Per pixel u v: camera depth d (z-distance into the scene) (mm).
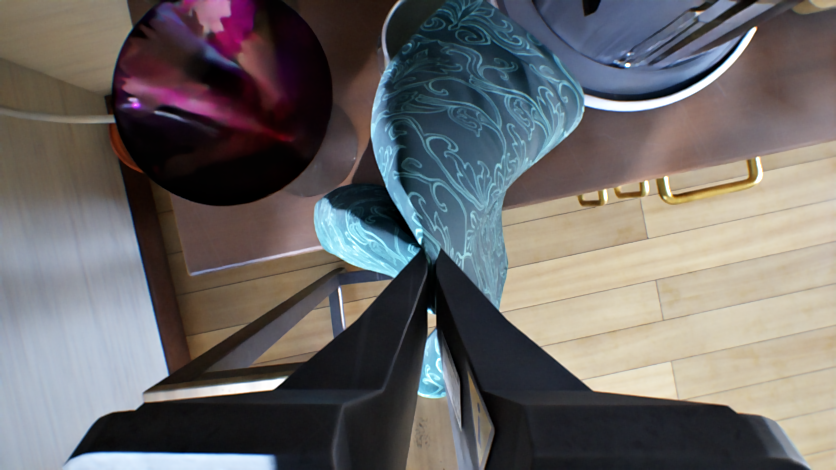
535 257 1275
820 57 367
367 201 201
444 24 229
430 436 389
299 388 73
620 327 1282
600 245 1274
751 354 1285
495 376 75
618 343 1283
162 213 1271
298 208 371
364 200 205
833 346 1284
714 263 1276
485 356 80
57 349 863
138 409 51
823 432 1293
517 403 53
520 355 80
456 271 111
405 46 229
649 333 1282
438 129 165
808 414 1291
